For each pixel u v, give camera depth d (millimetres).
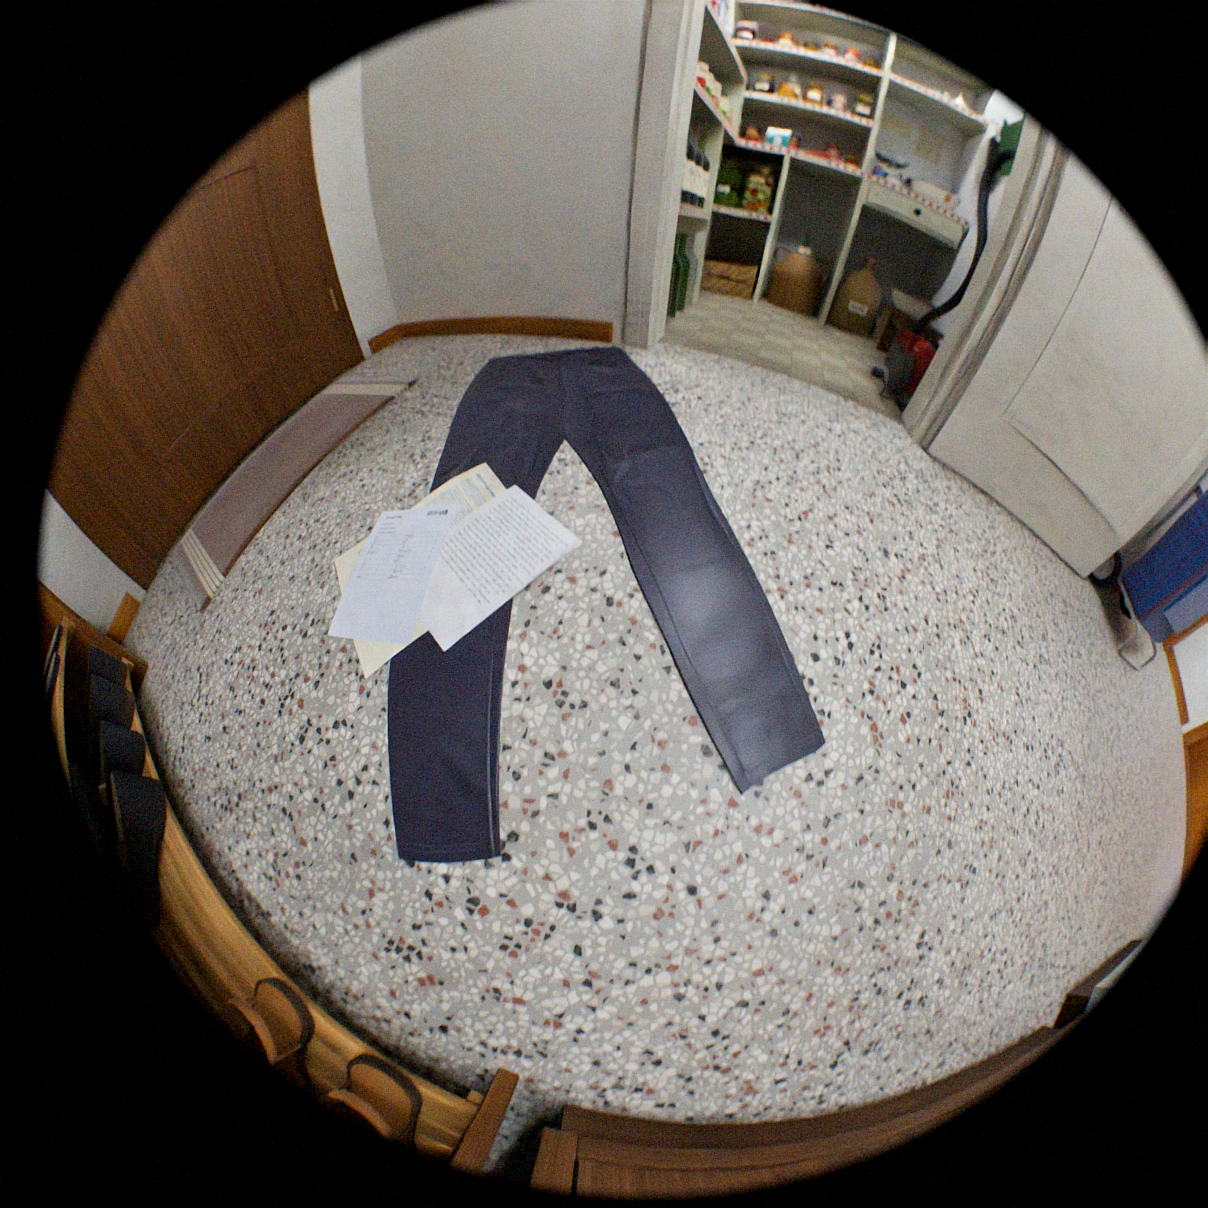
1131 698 337
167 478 291
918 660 379
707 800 290
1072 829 216
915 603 426
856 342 1157
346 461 504
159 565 316
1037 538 587
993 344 383
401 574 381
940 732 327
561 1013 162
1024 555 534
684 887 245
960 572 472
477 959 184
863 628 398
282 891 158
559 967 192
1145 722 291
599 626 375
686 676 349
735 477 521
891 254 1002
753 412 639
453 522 426
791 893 240
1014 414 451
